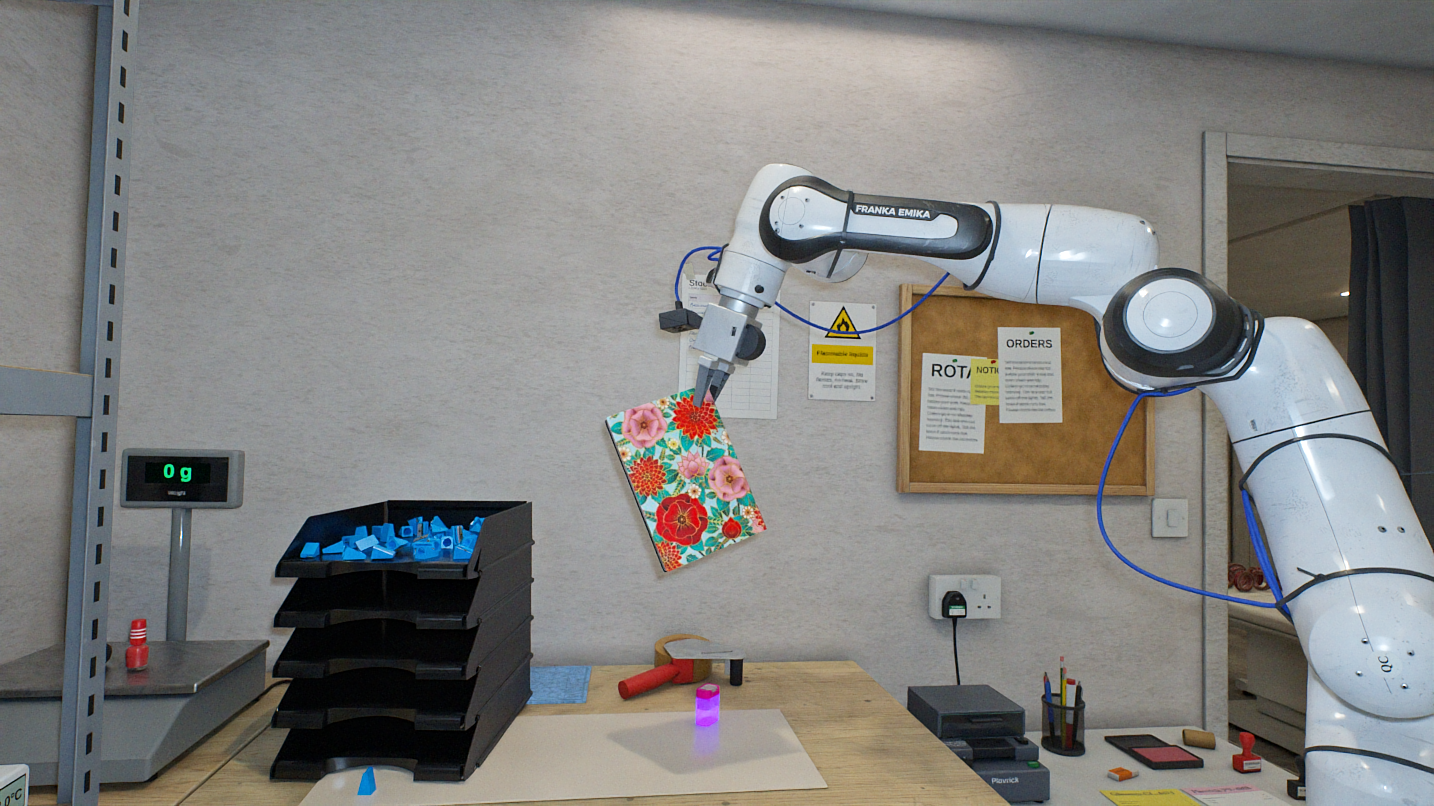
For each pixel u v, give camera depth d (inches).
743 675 57.06
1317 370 26.80
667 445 38.81
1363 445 26.03
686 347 61.33
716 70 62.48
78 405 28.76
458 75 59.51
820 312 63.00
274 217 57.24
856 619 62.67
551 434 59.64
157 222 56.07
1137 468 66.13
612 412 60.37
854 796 38.14
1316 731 27.51
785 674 57.53
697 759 41.74
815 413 62.74
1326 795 26.24
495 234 59.52
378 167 58.43
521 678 49.01
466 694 41.45
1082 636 65.48
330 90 58.11
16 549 49.65
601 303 60.52
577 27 60.96
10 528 49.10
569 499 59.68
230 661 44.56
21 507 49.98
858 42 64.31
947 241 31.51
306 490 56.94
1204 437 67.46
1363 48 68.76
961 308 64.28
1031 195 66.13
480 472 58.78
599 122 60.97
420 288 58.58
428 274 58.70
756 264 37.91
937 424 63.61
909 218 31.98
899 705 51.36
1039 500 65.32
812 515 62.42
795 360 62.64
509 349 59.39
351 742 41.11
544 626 59.09
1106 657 65.73
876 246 32.53
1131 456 66.08
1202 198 68.50
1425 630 22.57
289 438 56.89
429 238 58.80
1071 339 65.63
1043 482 64.83
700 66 62.30
